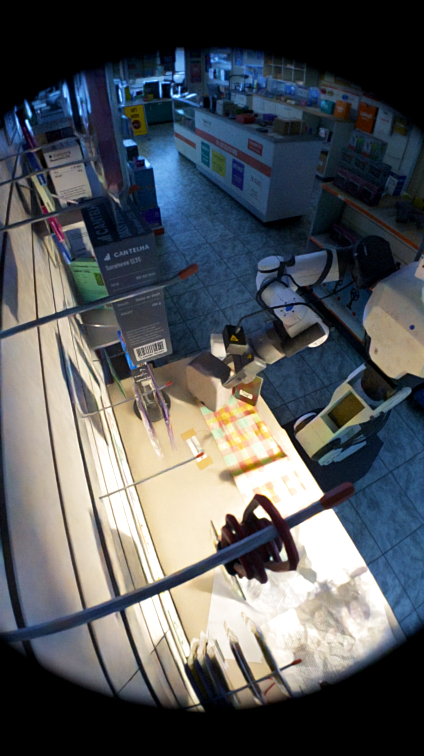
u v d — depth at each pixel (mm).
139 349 319
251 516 134
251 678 283
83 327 932
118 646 233
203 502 749
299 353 2146
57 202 701
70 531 251
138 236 222
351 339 2162
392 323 680
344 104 3247
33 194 711
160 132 5918
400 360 719
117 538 401
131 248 227
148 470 799
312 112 3605
